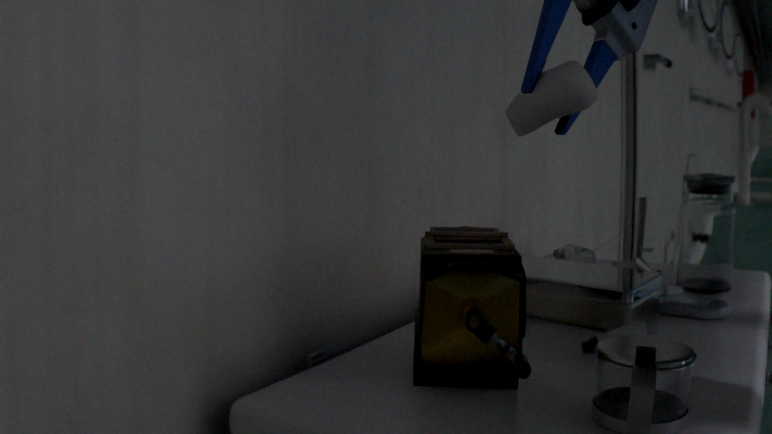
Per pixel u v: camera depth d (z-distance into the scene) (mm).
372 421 620
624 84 2042
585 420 565
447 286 670
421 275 701
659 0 2406
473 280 660
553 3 603
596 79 611
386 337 874
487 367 655
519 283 644
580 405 599
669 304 844
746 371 600
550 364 721
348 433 602
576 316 845
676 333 763
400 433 589
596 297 819
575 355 739
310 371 765
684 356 508
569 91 525
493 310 653
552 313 877
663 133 2434
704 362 650
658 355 521
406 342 848
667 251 2524
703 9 3448
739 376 592
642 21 608
